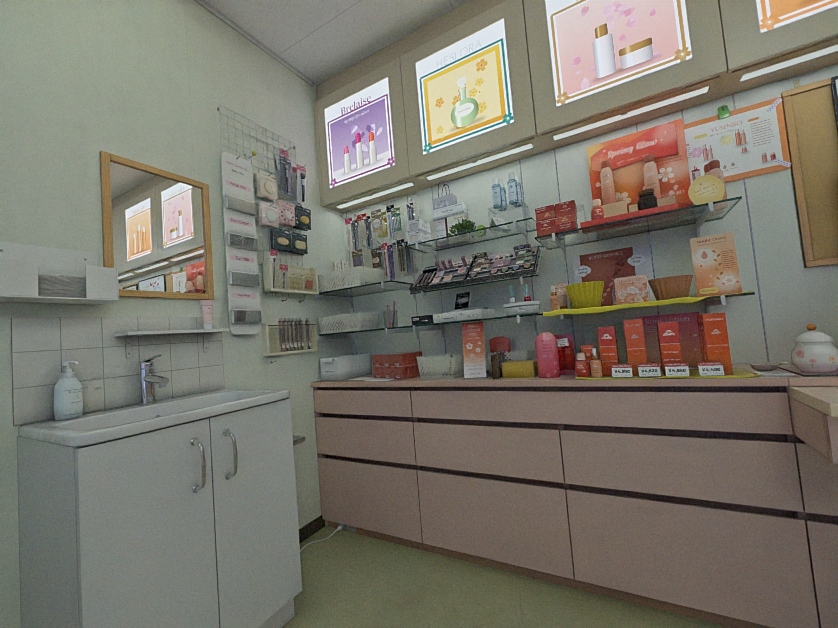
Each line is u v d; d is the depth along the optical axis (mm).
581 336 1608
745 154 1335
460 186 1899
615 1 1387
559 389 1368
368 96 1966
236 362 1582
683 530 1142
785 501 1027
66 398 1040
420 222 1792
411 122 1825
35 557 923
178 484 971
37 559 916
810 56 1186
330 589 1421
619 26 1380
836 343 1230
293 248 1850
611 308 1291
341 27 1804
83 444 812
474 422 1533
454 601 1304
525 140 1577
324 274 1952
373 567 1535
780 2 1158
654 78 1319
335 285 1924
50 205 1111
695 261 1261
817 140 1248
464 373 1565
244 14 1691
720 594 1097
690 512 1134
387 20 1786
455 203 1874
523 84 1551
